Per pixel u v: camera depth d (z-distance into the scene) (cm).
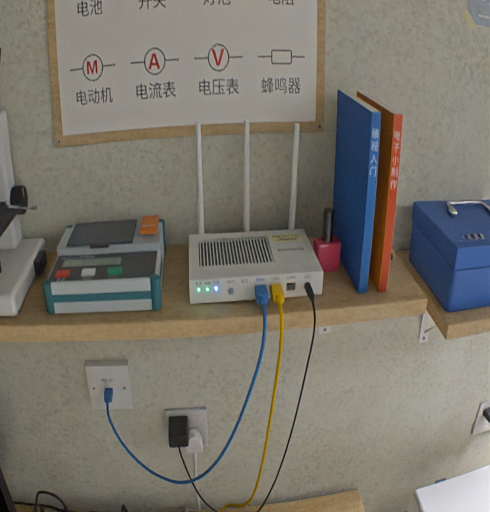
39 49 65.7
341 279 67.3
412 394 94.0
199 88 69.3
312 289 61.5
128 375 84.4
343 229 69.7
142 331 60.1
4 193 66.4
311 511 95.9
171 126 70.9
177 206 76.0
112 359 84.9
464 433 100.9
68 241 67.1
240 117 71.2
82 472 94.6
